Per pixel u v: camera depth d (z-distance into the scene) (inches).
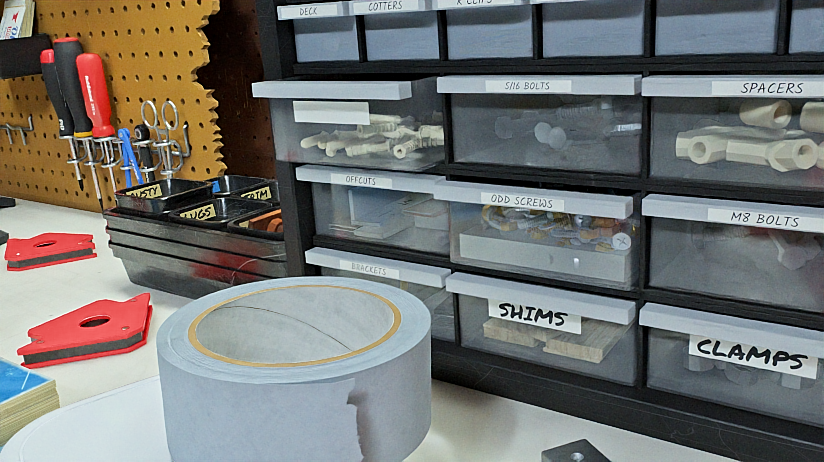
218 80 37.44
